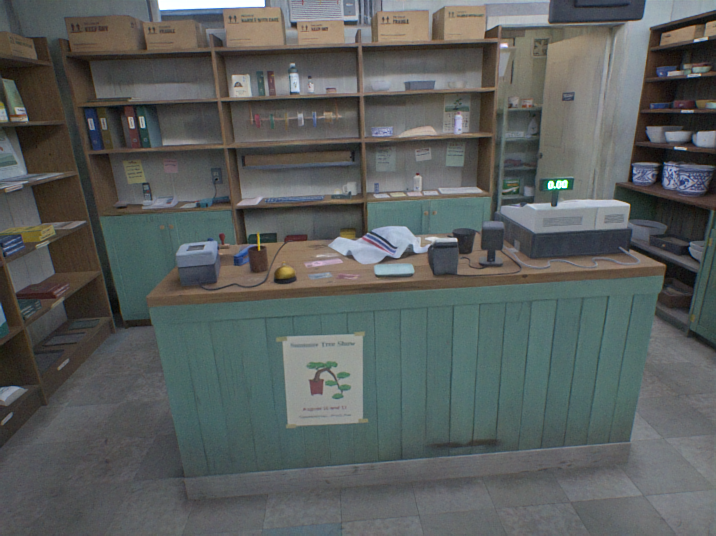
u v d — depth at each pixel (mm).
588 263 1747
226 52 2976
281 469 1891
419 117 3394
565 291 1700
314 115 3168
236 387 1750
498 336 1756
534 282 1679
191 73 3192
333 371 1755
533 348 1784
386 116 3376
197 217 3208
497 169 4945
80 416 2463
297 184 3493
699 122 3247
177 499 1903
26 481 2031
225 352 1698
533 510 1785
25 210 2950
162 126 3292
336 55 3219
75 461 2139
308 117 3198
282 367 1735
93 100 2975
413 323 1713
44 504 1905
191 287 1665
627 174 3684
